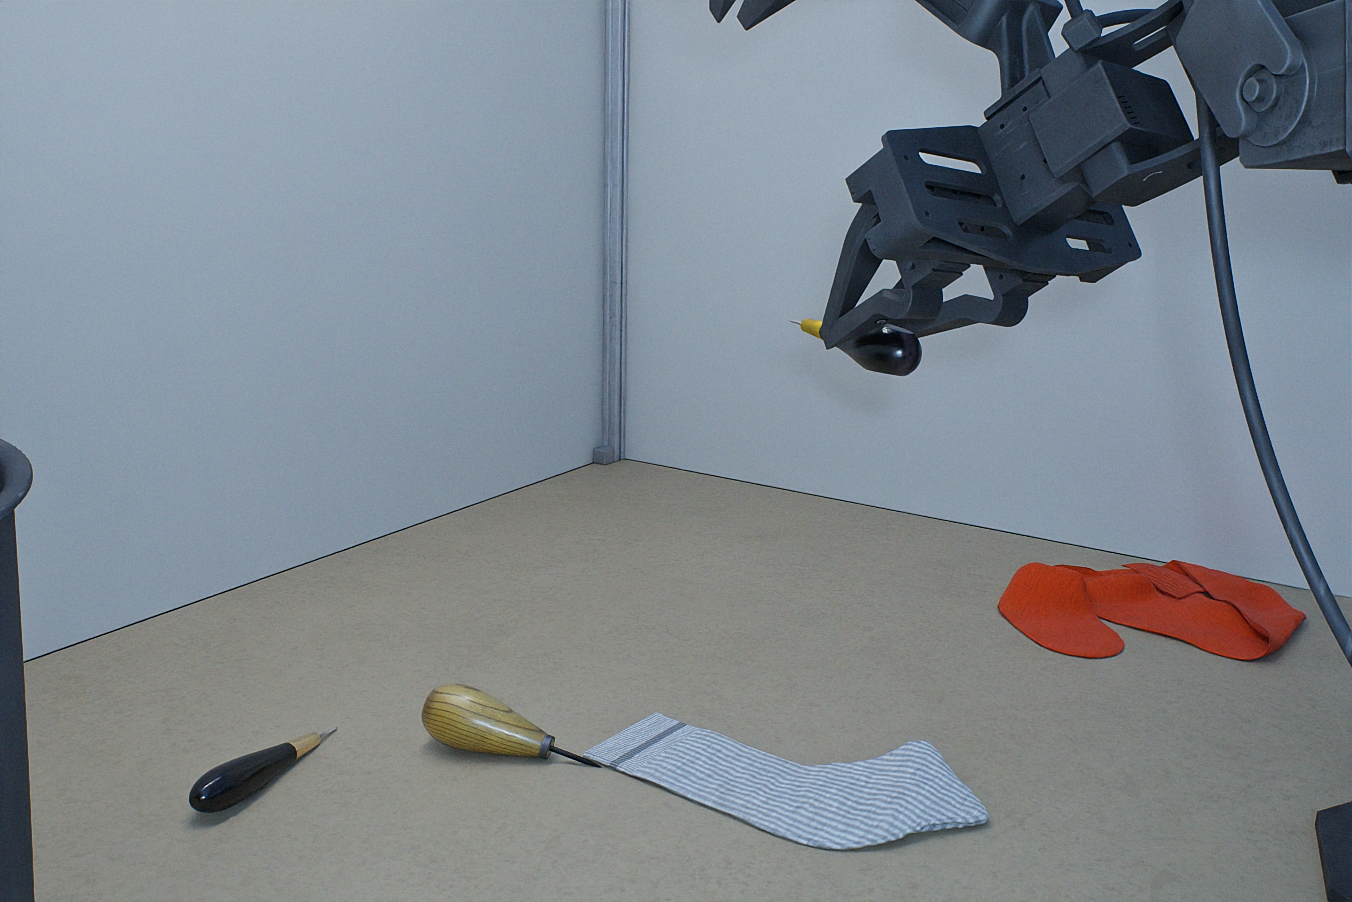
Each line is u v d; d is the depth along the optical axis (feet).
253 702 2.967
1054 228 1.735
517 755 2.728
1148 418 3.975
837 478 4.608
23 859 1.638
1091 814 2.562
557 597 3.649
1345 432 3.678
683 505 4.519
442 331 4.215
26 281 3.002
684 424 4.918
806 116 4.392
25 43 2.909
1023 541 4.210
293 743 2.693
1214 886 2.323
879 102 4.242
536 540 4.123
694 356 4.832
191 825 2.453
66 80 3.006
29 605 3.134
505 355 4.498
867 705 3.022
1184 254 3.821
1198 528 3.958
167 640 3.295
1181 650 3.366
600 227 4.842
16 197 2.950
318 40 3.608
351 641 3.318
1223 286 1.275
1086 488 4.125
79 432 3.178
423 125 4.000
